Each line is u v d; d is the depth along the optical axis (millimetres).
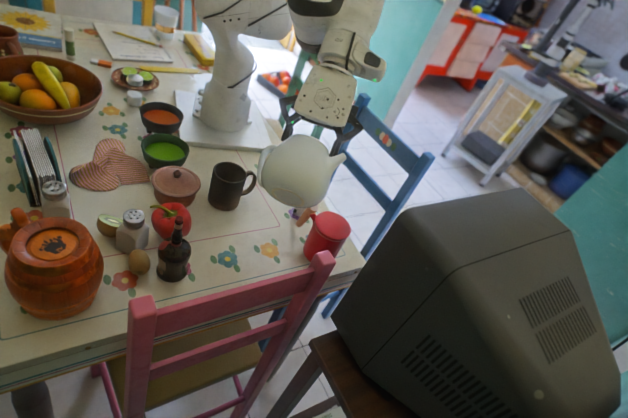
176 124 1073
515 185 3415
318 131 1684
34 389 756
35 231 626
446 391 609
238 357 1055
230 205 976
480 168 3150
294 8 728
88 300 677
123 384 920
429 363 612
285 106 747
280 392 1481
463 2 3932
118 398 901
